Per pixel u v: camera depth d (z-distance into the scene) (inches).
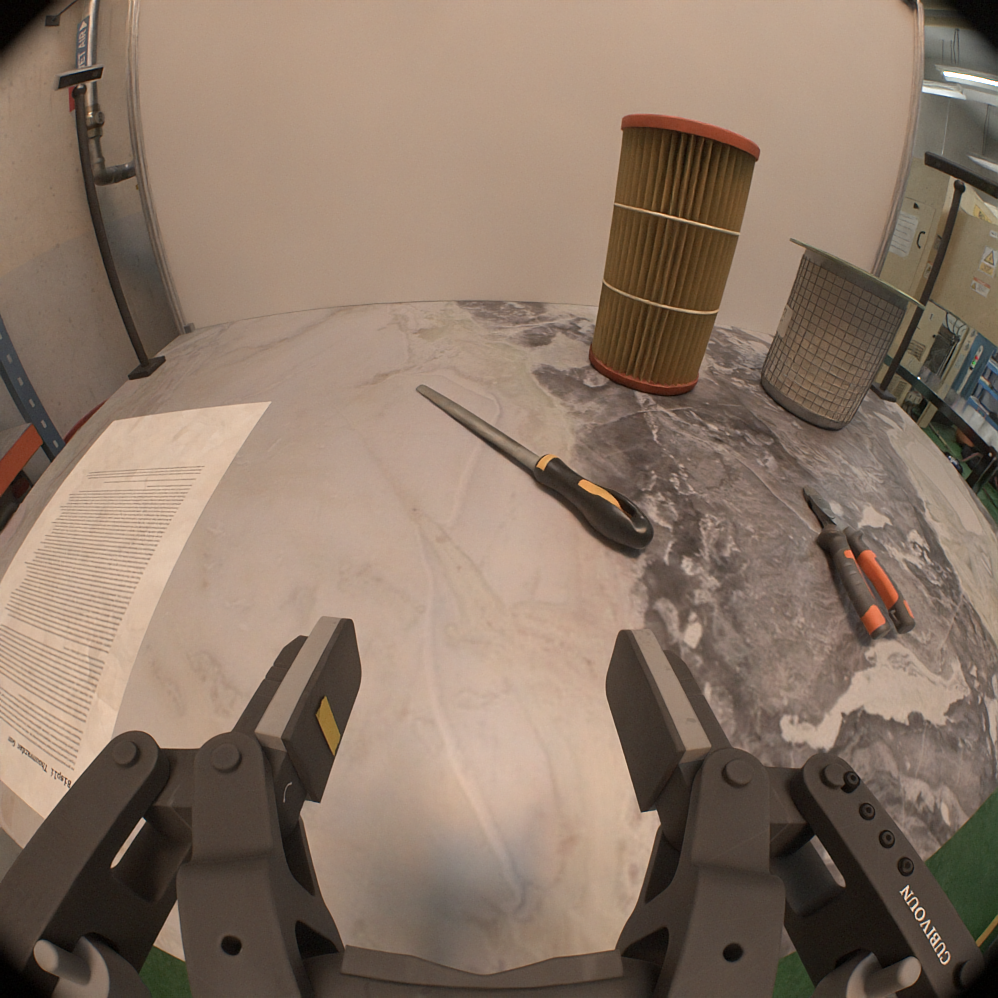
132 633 8.62
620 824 6.58
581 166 19.77
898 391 69.84
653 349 17.14
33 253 15.61
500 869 5.95
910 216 43.10
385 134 17.70
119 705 7.04
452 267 25.06
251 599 10.01
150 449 14.68
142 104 10.87
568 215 22.38
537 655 9.45
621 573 11.20
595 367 19.64
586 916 5.16
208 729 7.29
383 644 9.46
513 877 5.83
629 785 7.19
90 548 10.51
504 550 11.67
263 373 19.30
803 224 20.52
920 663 8.28
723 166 10.37
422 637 9.67
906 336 19.12
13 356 12.24
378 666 9.04
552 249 24.23
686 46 12.29
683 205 12.10
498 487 13.48
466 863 6.02
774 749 7.40
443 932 4.89
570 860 6.08
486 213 22.27
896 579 10.81
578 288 26.38
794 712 8.00
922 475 15.86
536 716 8.37
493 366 19.55
